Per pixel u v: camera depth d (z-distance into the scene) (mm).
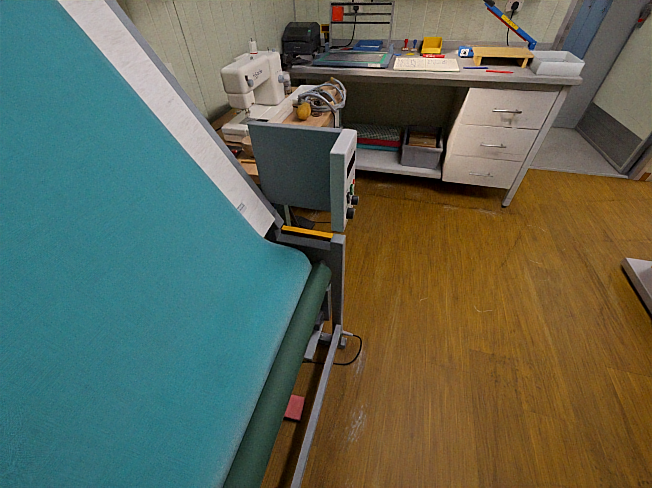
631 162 2238
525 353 1290
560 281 1570
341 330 1227
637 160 2340
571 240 1794
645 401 1138
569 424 1089
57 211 430
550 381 1201
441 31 1959
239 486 501
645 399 1143
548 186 2224
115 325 462
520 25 1831
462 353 1298
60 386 395
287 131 684
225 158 733
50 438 377
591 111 2725
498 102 1613
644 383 1185
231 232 697
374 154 2332
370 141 2328
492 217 1976
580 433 1068
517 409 1130
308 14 2100
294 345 686
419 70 1609
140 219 527
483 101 1629
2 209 383
